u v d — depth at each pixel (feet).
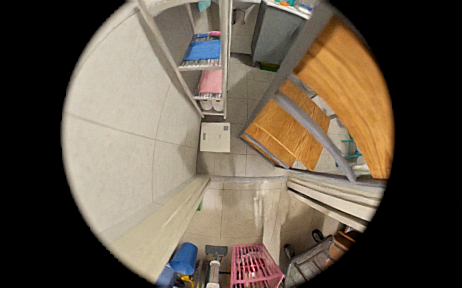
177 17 0.800
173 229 0.608
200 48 1.165
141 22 0.388
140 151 0.787
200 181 2.023
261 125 1.535
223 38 0.711
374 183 0.302
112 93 0.419
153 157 0.999
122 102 0.530
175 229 0.641
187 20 1.060
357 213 0.502
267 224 2.473
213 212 2.566
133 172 0.671
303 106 1.644
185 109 1.880
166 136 1.287
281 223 2.464
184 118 1.879
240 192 2.727
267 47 2.547
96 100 0.303
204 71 1.963
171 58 0.927
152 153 0.983
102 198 0.304
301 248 2.087
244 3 1.295
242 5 1.376
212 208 2.596
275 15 1.418
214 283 0.859
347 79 0.261
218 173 2.836
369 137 0.294
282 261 1.963
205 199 2.654
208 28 2.248
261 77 3.600
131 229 0.347
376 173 0.298
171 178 1.413
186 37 1.256
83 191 0.181
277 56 2.825
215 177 2.785
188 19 1.073
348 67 0.218
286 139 1.498
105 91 0.357
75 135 0.182
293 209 2.574
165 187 1.212
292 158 2.141
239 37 3.095
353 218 0.564
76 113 0.179
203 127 3.027
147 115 0.867
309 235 2.239
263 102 0.878
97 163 0.327
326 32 0.184
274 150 2.176
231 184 2.775
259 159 2.945
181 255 1.571
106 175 0.386
